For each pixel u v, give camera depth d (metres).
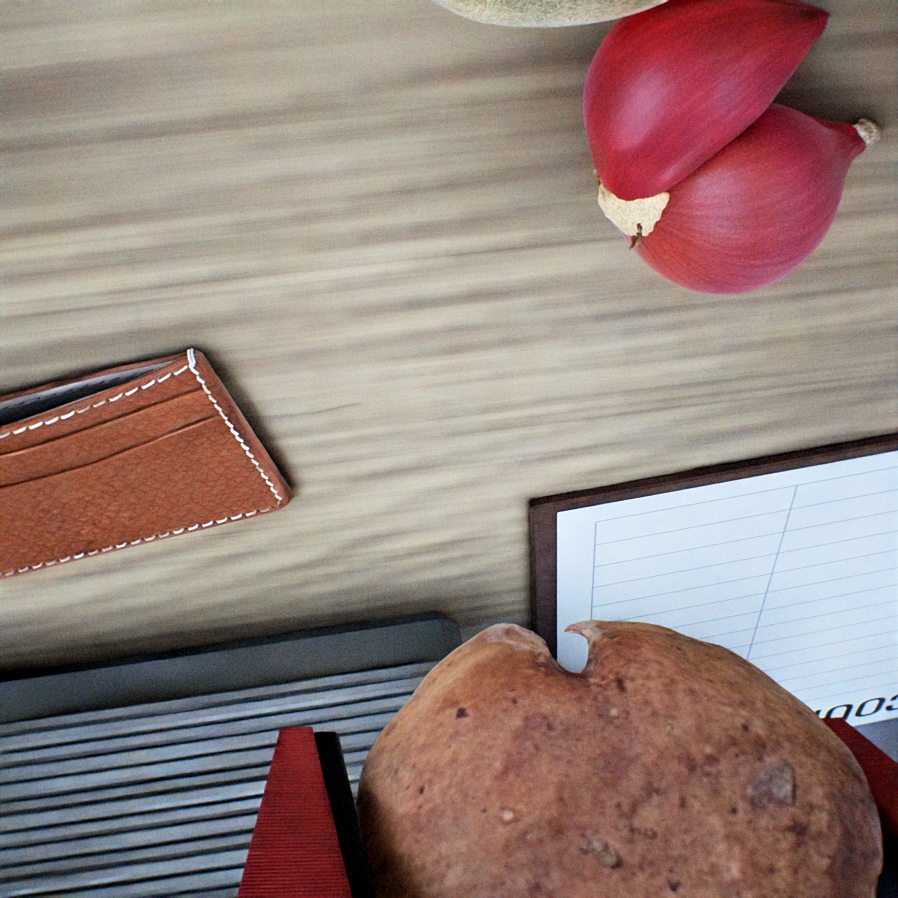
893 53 0.284
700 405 0.385
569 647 0.497
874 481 0.432
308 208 0.294
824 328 0.364
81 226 0.286
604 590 0.463
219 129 0.271
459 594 0.456
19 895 0.392
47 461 0.342
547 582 0.452
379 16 0.254
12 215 0.280
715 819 0.101
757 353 0.369
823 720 0.124
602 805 0.102
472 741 0.105
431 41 0.262
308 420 0.359
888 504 0.447
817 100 0.292
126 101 0.261
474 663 0.112
